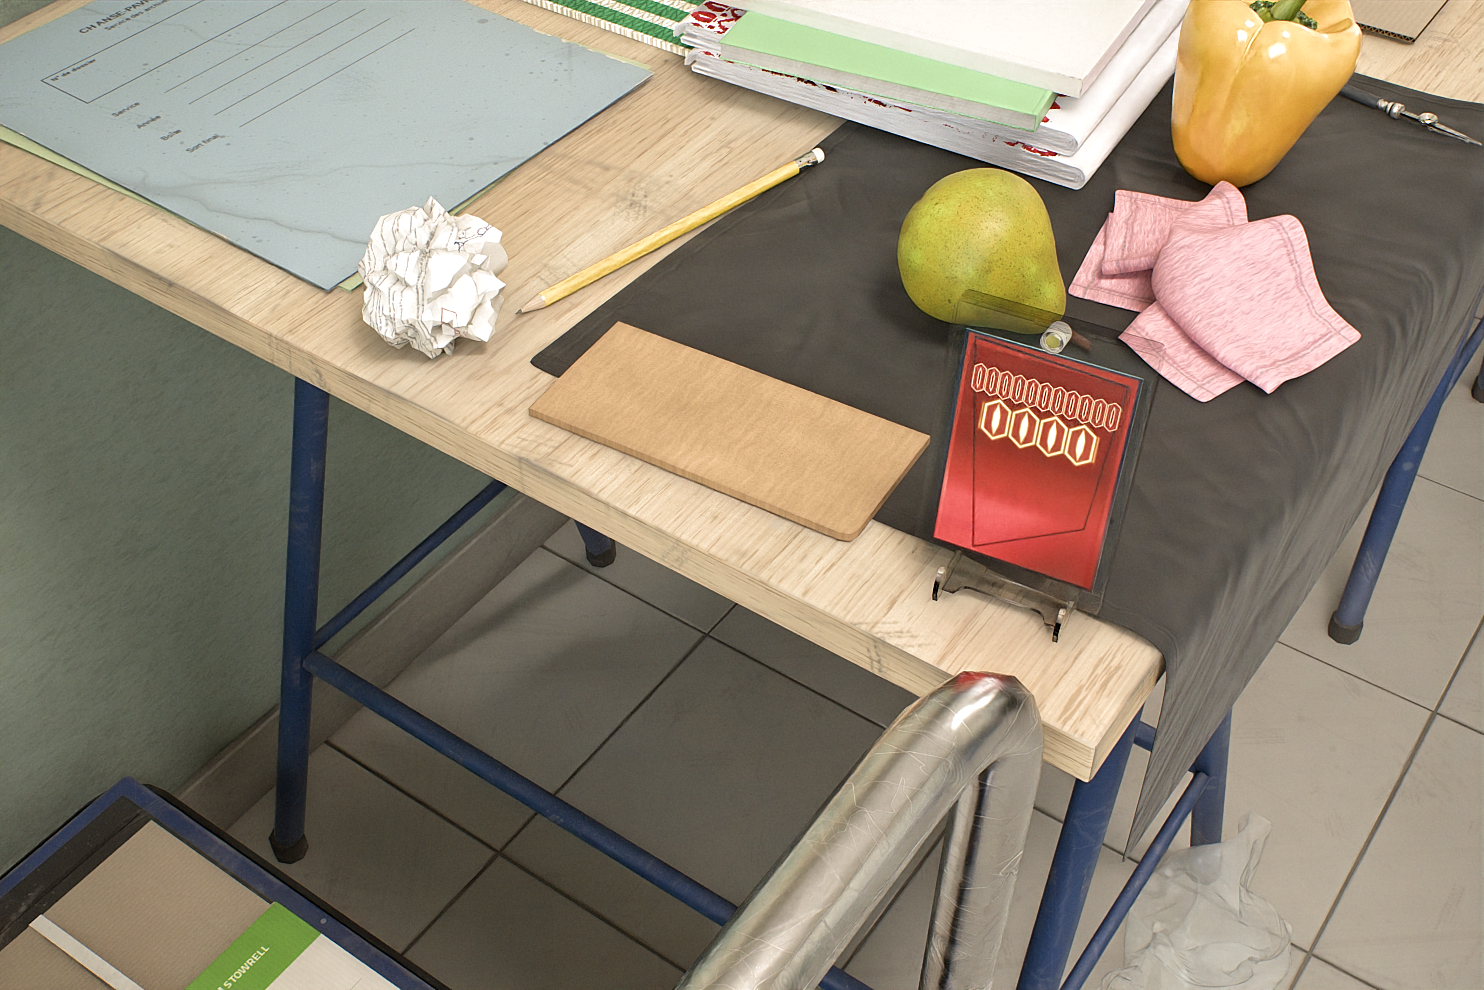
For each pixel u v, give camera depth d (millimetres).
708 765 1507
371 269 728
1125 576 637
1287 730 1528
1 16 984
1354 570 1570
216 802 1433
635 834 1455
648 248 791
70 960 1119
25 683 1209
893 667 625
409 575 1552
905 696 1562
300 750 1376
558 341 748
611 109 892
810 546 654
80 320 1120
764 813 1469
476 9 967
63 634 1221
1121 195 816
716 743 1525
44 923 1138
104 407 1168
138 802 1257
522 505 1649
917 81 828
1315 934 1376
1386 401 777
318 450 1232
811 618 638
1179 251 734
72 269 1098
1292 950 1366
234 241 802
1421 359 815
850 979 1116
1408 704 1548
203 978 1094
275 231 808
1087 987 1344
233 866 1215
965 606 631
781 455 685
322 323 761
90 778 1305
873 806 433
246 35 948
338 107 891
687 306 765
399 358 742
